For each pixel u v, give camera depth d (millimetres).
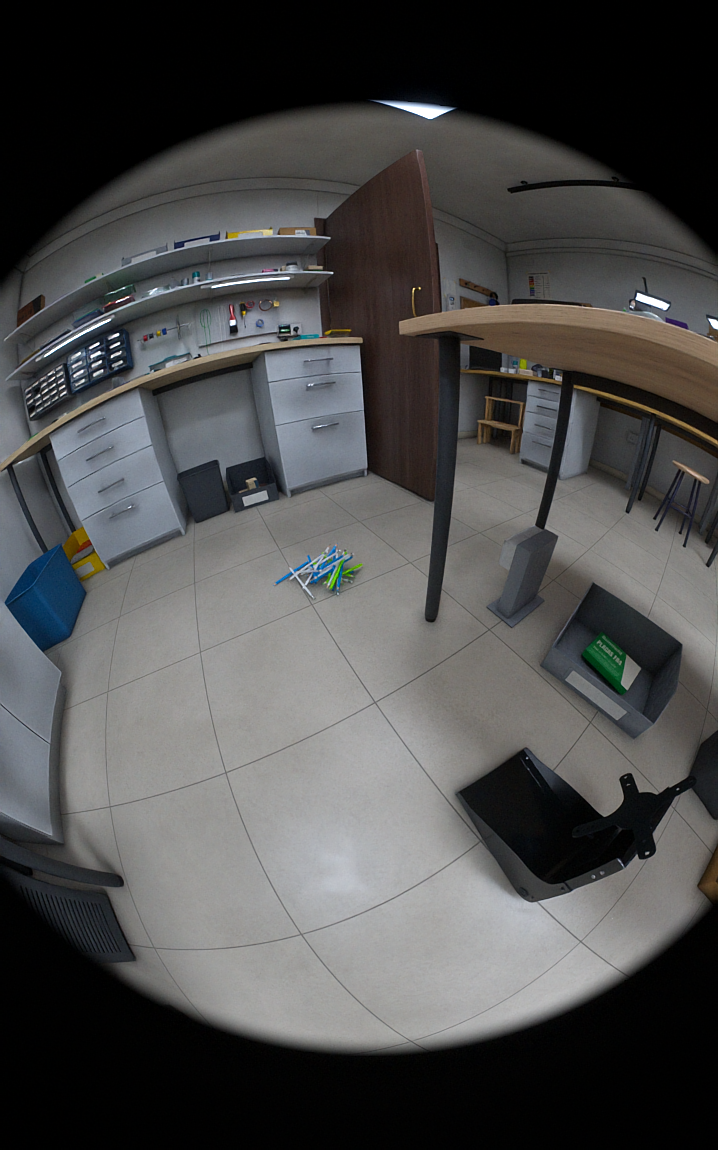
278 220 781
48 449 828
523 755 481
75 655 713
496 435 2827
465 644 750
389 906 277
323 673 706
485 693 627
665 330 84
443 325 308
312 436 1475
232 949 154
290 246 916
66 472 787
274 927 224
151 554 1259
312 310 1400
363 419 1569
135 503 1116
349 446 1628
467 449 2362
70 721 498
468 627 796
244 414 1640
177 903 211
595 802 356
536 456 1875
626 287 805
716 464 967
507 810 397
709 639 565
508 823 375
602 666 568
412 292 820
